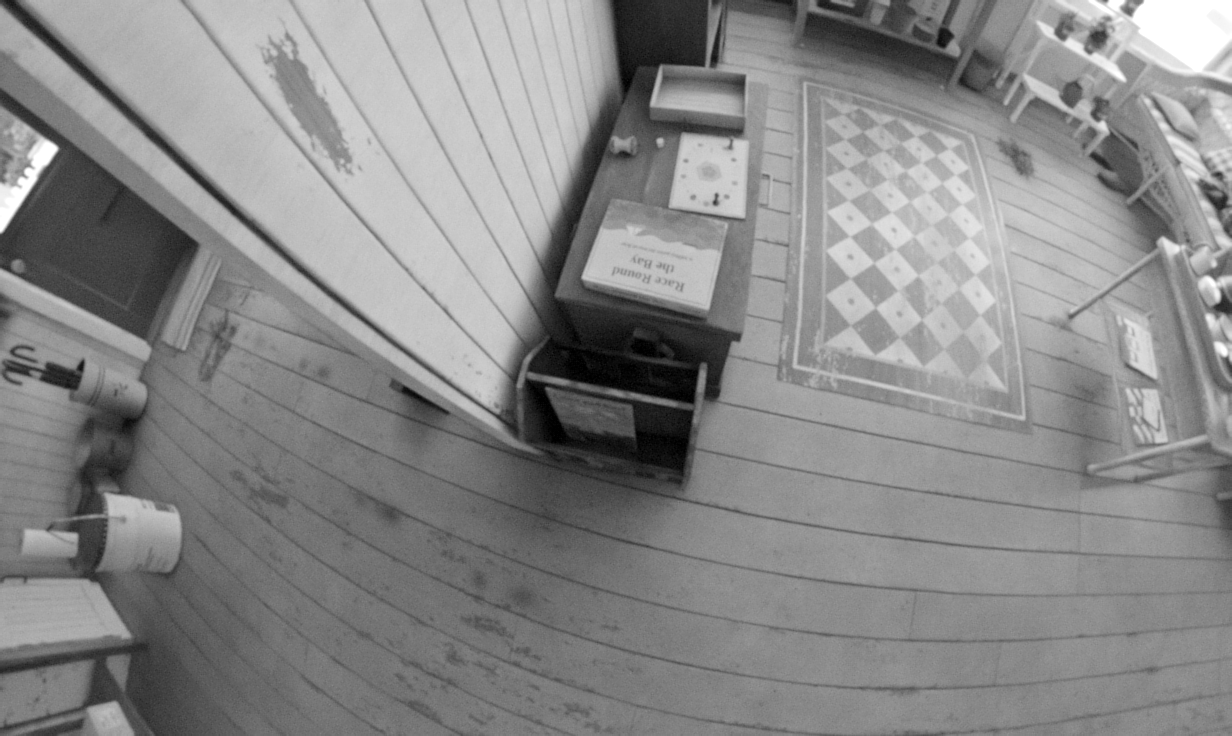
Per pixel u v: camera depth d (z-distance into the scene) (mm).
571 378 1217
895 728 895
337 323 417
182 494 1232
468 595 1114
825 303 1375
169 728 839
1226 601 755
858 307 1364
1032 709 828
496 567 1143
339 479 1249
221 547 1153
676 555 1137
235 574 1115
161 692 894
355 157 393
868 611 1036
